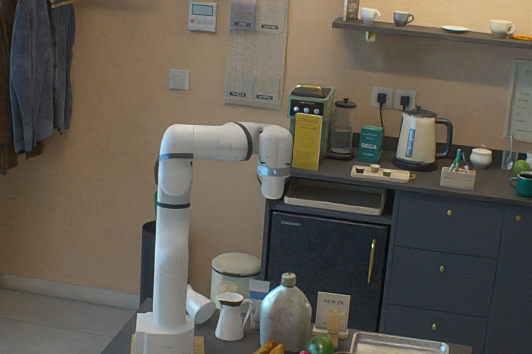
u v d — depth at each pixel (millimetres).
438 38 3842
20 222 4631
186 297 2409
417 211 3737
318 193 4004
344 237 3824
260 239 4409
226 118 4295
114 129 4412
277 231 3872
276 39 4148
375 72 4113
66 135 4467
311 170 3800
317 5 4088
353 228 3807
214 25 4178
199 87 4282
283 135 2291
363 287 3862
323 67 4151
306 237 3855
